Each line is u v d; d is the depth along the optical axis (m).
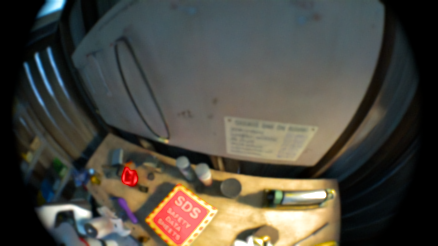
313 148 0.362
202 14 0.197
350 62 0.153
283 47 0.203
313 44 0.173
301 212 0.429
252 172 0.822
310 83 0.230
